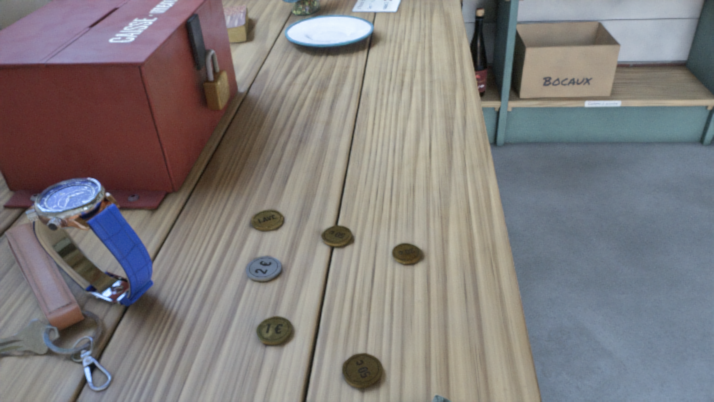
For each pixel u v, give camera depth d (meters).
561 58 2.139
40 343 0.376
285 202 0.504
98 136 0.493
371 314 0.391
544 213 1.961
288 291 0.413
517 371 0.348
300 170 0.546
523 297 1.645
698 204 1.964
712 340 1.491
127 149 0.499
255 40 0.844
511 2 2.015
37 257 0.432
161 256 0.451
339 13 0.930
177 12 0.548
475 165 0.539
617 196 2.022
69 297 0.402
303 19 0.913
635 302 1.610
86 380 0.360
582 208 1.975
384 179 0.527
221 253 0.451
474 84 0.686
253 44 0.831
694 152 2.235
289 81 0.717
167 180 0.514
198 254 0.451
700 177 2.095
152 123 0.482
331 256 0.453
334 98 0.671
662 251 1.778
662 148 2.270
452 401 0.333
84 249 0.463
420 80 0.702
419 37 0.824
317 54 0.787
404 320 0.386
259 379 0.352
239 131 0.615
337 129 0.609
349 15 0.919
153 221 0.490
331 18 0.866
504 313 0.387
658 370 1.423
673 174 2.119
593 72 2.172
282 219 0.479
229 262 0.442
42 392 0.351
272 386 0.347
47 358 0.373
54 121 0.488
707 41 2.242
